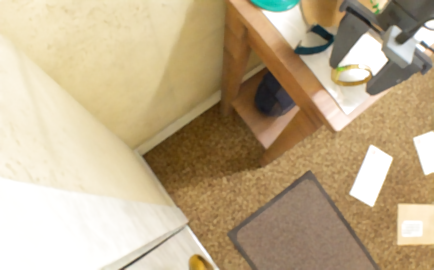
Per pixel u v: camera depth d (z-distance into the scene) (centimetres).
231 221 127.1
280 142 90.0
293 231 125.6
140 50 66.4
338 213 126.8
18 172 21.1
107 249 24.0
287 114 114.6
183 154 131.9
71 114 52.5
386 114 135.9
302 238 125.0
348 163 131.6
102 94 71.7
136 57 67.8
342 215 126.7
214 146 132.6
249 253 123.9
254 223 126.1
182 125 132.7
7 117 25.0
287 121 114.1
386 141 133.5
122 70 68.6
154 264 42.3
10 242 12.8
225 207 128.1
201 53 87.1
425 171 131.0
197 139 133.1
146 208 54.2
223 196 128.9
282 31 54.8
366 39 54.8
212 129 133.9
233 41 74.1
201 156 131.8
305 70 53.8
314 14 54.5
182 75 91.8
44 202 18.9
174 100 105.0
